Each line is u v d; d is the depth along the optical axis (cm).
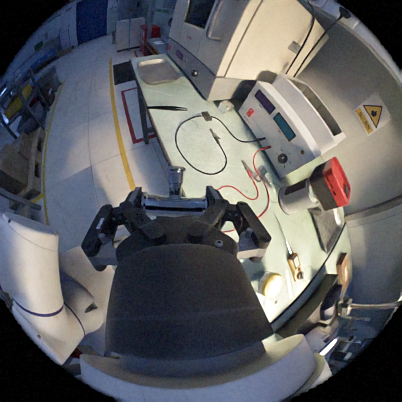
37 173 75.2
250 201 35.1
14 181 41.5
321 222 40.1
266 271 27.7
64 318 9.4
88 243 7.0
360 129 29.9
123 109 122.4
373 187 30.5
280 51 25.3
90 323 17.3
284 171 36.3
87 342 15.4
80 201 87.7
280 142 33.9
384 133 18.4
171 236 9.3
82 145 100.4
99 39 184.5
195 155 35.2
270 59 28.7
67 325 8.9
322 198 24.5
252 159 39.5
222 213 12.0
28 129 67.4
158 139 34.8
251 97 35.4
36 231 11.0
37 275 8.2
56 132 94.1
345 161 42.7
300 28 14.6
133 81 139.0
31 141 66.8
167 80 40.4
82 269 27.8
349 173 42.2
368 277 28.4
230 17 15.6
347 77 23.3
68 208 82.5
